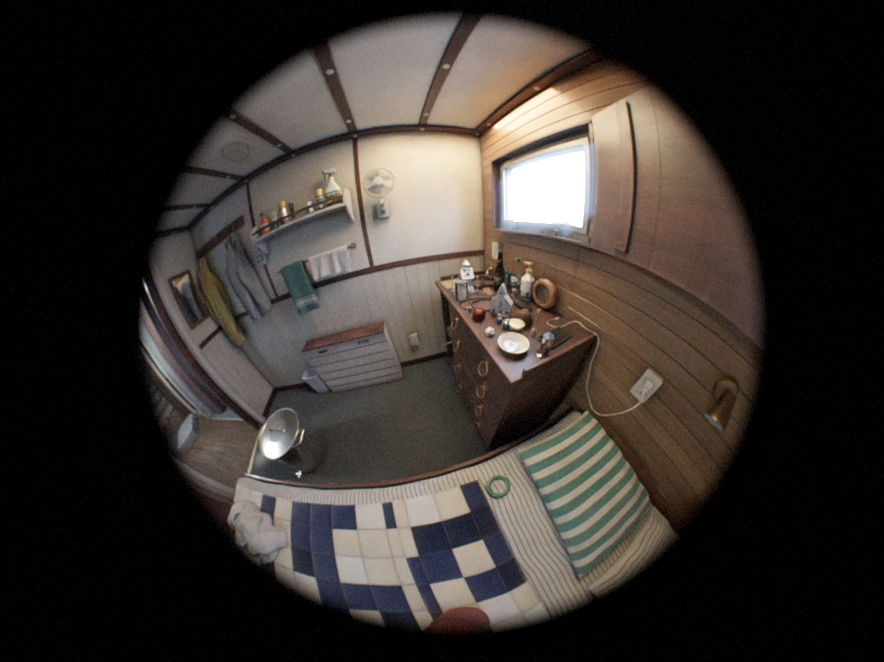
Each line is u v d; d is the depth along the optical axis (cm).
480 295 90.6
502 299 66.0
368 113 35.7
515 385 44.5
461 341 87.9
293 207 58.3
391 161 70.4
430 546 20.4
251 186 35.7
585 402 59.2
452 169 84.4
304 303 89.4
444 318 132.9
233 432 57.5
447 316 132.8
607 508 16.4
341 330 119.5
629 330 37.4
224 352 59.5
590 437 39.0
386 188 72.0
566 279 61.3
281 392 120.0
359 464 78.8
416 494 37.9
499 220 91.0
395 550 18.4
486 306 79.6
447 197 95.2
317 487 35.3
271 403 104.0
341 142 50.7
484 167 84.9
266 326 88.7
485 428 80.1
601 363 50.5
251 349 88.4
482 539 22.0
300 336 106.9
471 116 50.5
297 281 80.4
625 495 16.5
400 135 60.9
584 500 22.2
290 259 77.4
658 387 24.9
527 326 63.8
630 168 14.3
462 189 94.5
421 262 114.7
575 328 60.0
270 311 85.8
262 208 49.3
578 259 52.3
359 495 34.6
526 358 49.4
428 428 106.9
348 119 34.3
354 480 68.2
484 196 98.9
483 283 103.9
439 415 116.0
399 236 100.3
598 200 29.7
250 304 66.4
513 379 43.3
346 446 88.7
